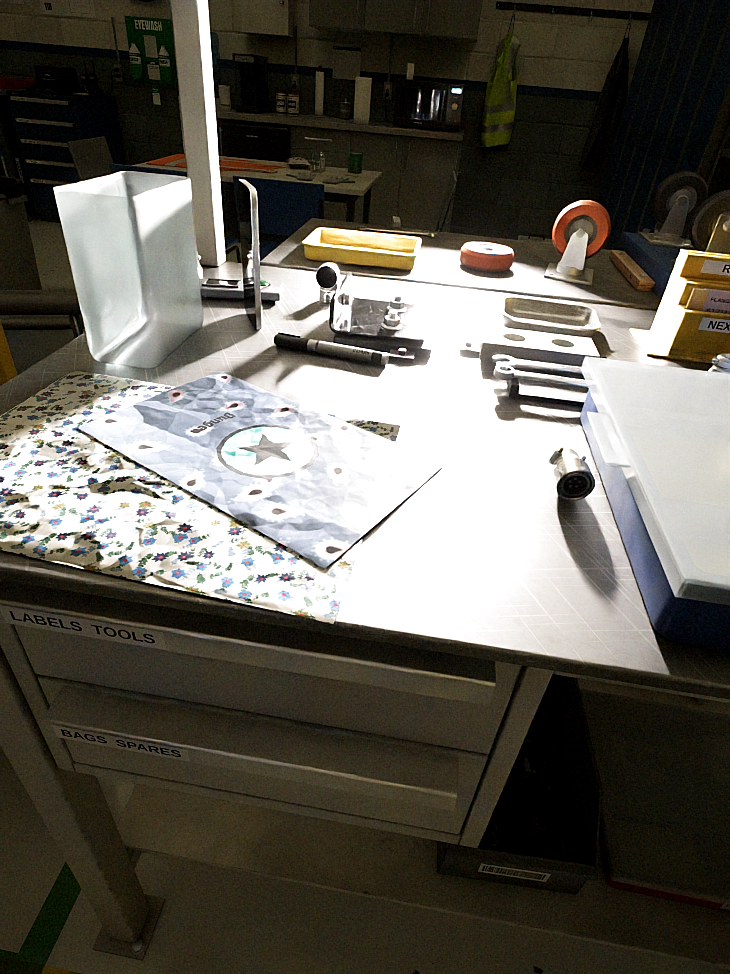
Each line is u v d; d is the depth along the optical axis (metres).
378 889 0.834
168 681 0.478
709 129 2.579
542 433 0.559
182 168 2.885
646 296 0.986
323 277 0.740
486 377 0.658
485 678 0.369
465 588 0.377
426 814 0.545
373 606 0.359
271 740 0.480
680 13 3.154
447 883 0.846
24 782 0.624
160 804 0.908
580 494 0.464
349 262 1.008
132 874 0.856
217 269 0.934
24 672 0.503
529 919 0.817
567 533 0.433
